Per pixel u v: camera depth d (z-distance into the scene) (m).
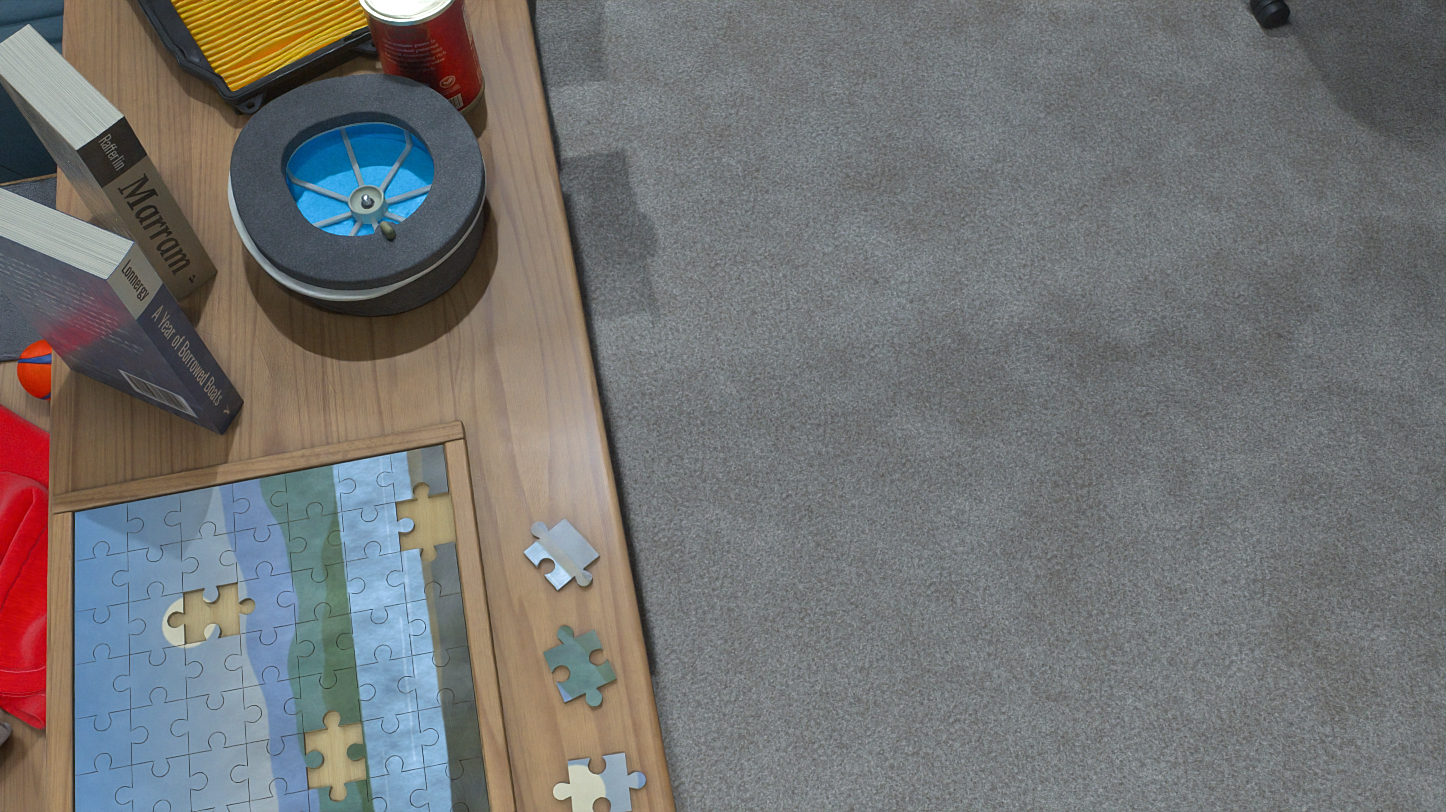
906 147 2.170
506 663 0.859
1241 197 2.124
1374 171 2.146
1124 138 2.176
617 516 0.905
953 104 2.208
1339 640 1.801
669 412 1.961
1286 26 2.282
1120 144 2.171
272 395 0.946
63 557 0.881
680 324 2.026
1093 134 2.180
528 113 1.055
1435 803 1.702
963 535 1.873
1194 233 2.094
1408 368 1.985
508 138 1.044
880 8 2.302
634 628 0.869
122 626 0.862
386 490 0.903
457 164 0.957
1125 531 1.874
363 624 0.862
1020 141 2.174
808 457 1.928
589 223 2.108
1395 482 1.903
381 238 0.929
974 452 1.929
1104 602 1.828
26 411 1.452
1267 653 1.794
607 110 2.207
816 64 2.247
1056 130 2.184
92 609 0.867
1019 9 2.299
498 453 0.925
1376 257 2.072
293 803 0.812
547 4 2.311
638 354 2.004
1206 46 2.262
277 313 0.976
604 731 0.840
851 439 1.940
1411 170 2.146
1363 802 1.704
